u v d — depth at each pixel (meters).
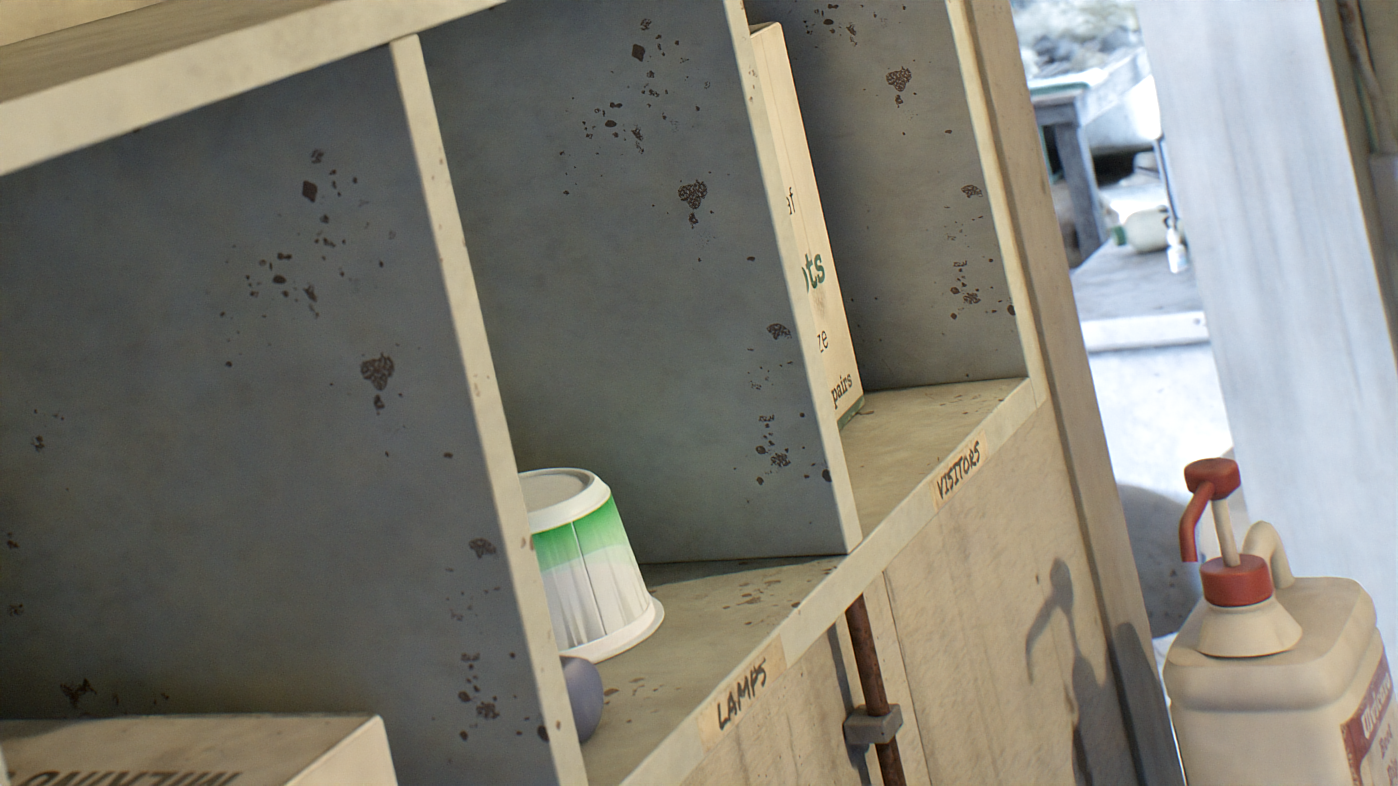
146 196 0.858
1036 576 1.930
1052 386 2.024
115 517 0.888
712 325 1.049
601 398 1.081
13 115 0.642
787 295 1.030
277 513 0.853
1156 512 4.354
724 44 1.025
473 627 0.822
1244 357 3.157
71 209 0.875
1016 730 1.842
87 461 0.890
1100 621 2.035
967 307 1.266
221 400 0.857
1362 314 3.079
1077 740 1.944
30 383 0.897
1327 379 3.112
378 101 0.807
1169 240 4.561
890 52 1.263
